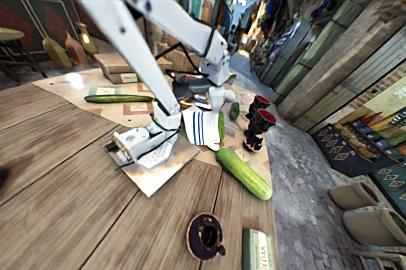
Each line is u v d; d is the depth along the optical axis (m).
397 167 1.870
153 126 0.201
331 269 0.845
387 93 1.668
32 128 0.211
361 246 1.063
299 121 2.538
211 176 0.268
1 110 0.213
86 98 0.286
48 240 0.131
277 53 5.060
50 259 0.121
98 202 0.173
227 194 0.250
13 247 0.116
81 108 0.280
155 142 0.209
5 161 0.164
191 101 0.449
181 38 0.104
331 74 1.977
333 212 1.265
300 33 3.509
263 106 0.452
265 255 0.170
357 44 1.604
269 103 0.463
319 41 2.187
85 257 0.132
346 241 1.058
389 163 1.496
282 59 4.156
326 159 2.112
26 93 0.259
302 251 0.880
